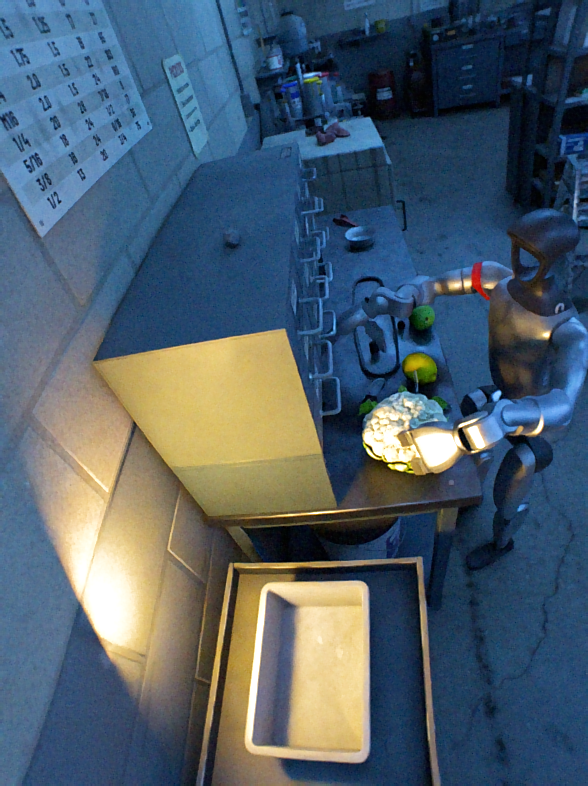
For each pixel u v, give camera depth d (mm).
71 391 593
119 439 698
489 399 1177
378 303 991
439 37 4792
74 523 557
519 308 879
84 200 663
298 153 1102
